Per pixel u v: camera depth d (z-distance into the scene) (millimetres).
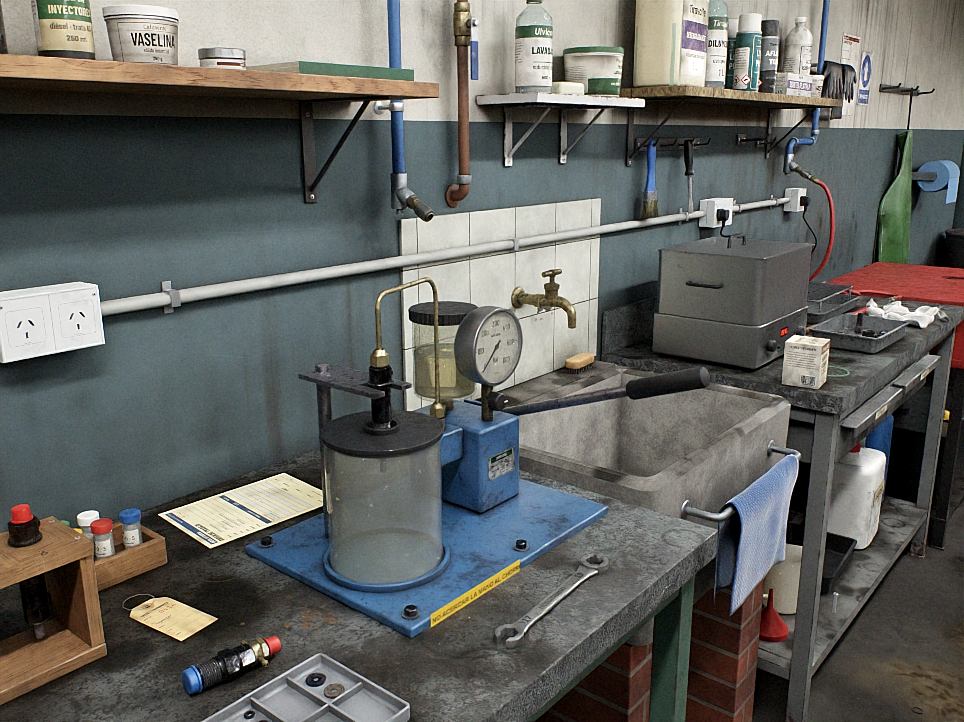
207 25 1183
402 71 1235
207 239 1235
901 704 2153
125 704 793
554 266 1921
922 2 3911
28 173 1032
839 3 3082
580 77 1750
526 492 1232
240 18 1220
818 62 2905
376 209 1483
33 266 1053
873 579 2410
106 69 888
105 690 813
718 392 1857
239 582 1010
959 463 3258
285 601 968
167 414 1230
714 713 1923
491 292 1758
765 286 1913
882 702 2161
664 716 1184
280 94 1152
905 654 2361
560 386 1874
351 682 815
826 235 3377
